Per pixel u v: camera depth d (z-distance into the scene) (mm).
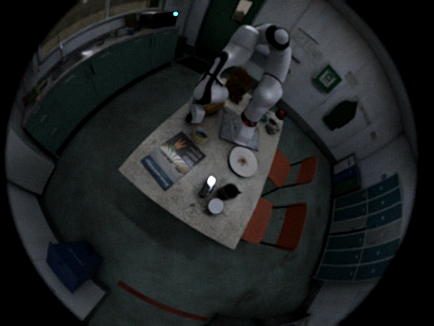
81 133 1152
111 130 1325
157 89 1778
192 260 1084
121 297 594
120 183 1163
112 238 912
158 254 1013
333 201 1961
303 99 2074
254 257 1257
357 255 646
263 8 1003
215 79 456
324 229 1753
